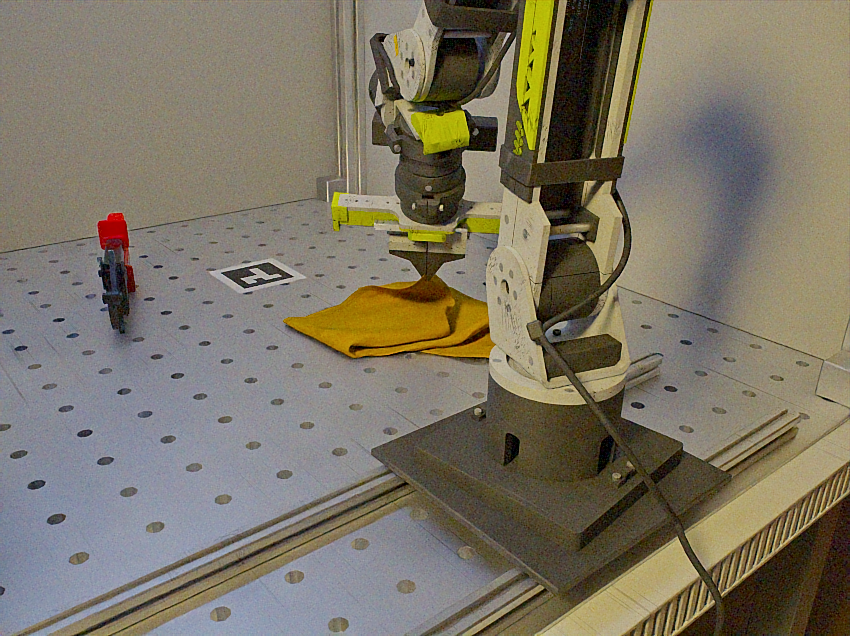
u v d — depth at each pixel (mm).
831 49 708
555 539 483
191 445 625
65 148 1055
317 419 665
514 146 480
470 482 524
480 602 447
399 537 526
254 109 1211
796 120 748
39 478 581
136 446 623
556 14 423
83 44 1027
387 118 695
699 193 849
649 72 860
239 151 1218
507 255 506
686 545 470
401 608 467
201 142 1174
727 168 816
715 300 866
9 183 1025
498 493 508
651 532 500
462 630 425
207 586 477
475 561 505
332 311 870
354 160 1324
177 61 1112
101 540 519
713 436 650
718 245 846
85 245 1083
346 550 513
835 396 703
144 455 611
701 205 851
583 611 471
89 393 700
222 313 871
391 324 815
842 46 700
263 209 1265
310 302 905
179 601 467
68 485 574
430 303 866
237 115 1196
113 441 629
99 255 1045
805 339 796
